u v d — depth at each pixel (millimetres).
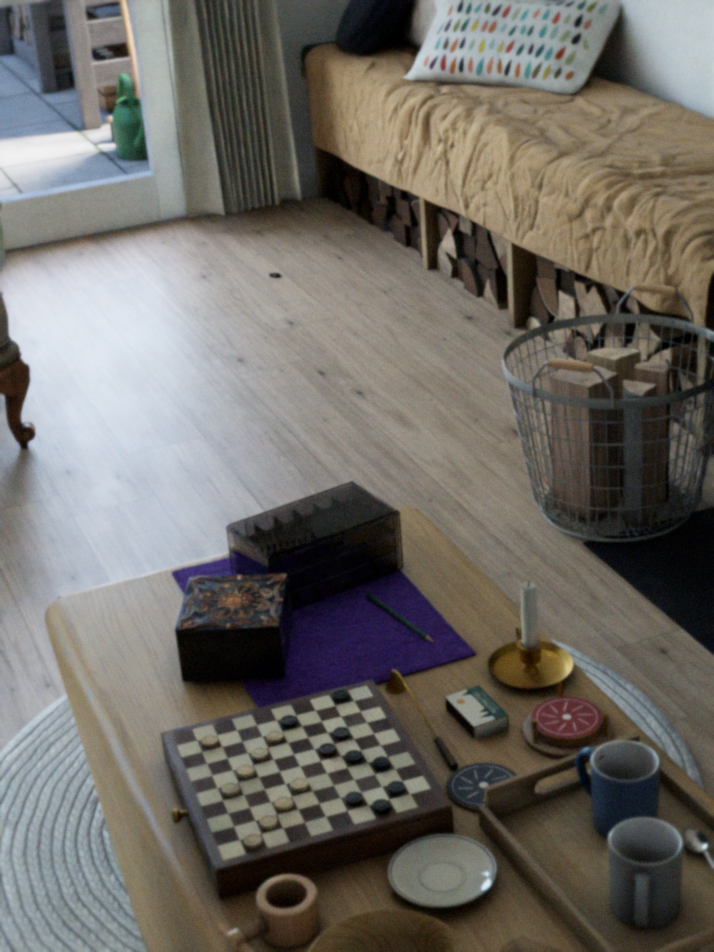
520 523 3428
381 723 2121
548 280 4243
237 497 3629
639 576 3196
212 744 2096
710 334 3374
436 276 4826
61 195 5314
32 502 3679
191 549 3428
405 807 1964
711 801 2012
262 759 2065
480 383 4098
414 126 4582
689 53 4284
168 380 4259
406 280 4813
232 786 2013
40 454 3905
